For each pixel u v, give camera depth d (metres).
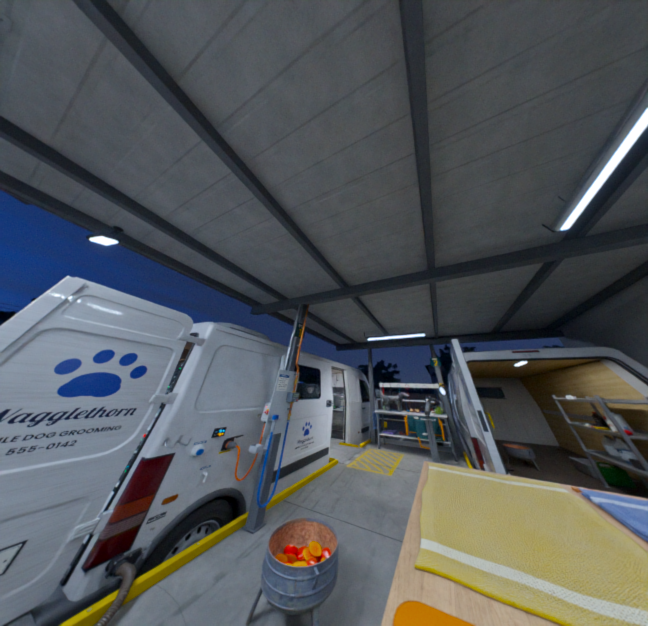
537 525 0.436
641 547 0.380
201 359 1.662
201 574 1.009
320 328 4.326
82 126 1.058
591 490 0.583
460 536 0.393
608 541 0.395
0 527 0.792
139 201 1.485
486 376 4.943
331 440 3.862
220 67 0.845
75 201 1.505
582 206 1.181
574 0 0.675
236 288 2.722
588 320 2.916
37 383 0.932
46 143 1.140
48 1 0.713
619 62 0.798
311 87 0.891
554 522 0.449
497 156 1.124
